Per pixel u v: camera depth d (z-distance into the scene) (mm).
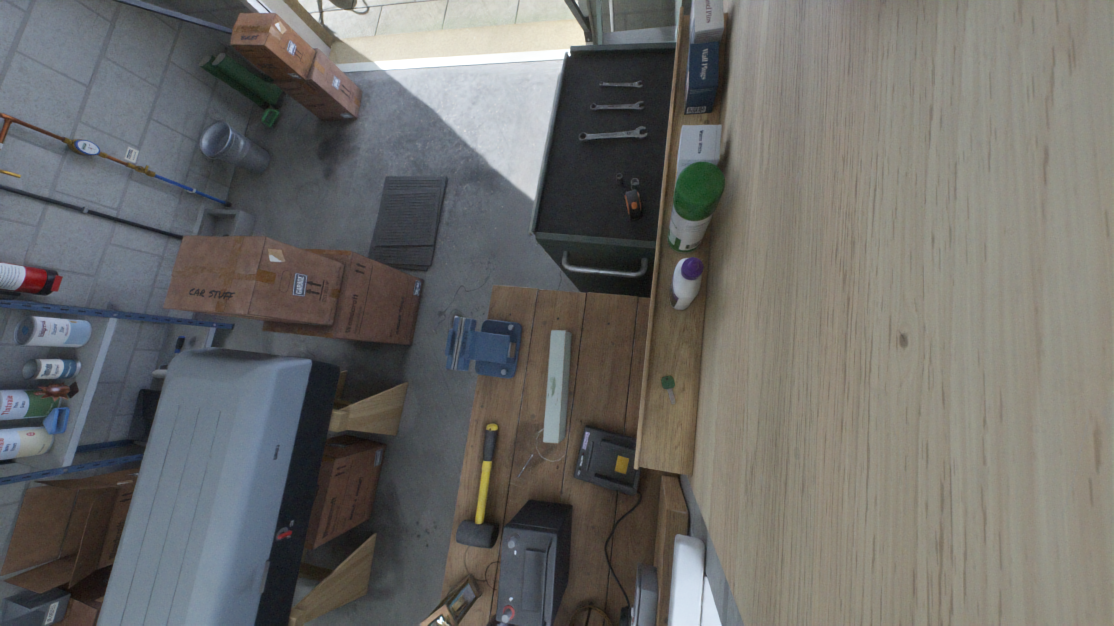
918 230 114
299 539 1377
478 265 1989
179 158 2184
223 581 1132
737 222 381
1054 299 73
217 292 1214
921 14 122
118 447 2014
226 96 2384
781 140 260
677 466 520
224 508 1148
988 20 96
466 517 865
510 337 854
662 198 574
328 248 2207
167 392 1256
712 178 401
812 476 166
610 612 772
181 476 1182
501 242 1985
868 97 150
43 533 1751
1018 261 81
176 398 1244
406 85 2306
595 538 802
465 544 804
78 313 1630
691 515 599
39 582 1644
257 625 1229
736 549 271
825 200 181
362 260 1600
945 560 92
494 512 854
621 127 940
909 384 111
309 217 2277
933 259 106
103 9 1841
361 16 2491
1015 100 86
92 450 1925
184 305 1232
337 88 2178
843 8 182
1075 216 71
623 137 930
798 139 227
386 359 2000
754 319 284
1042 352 75
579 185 935
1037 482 73
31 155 1674
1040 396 74
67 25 1737
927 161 113
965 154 99
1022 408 77
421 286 2024
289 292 1304
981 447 86
